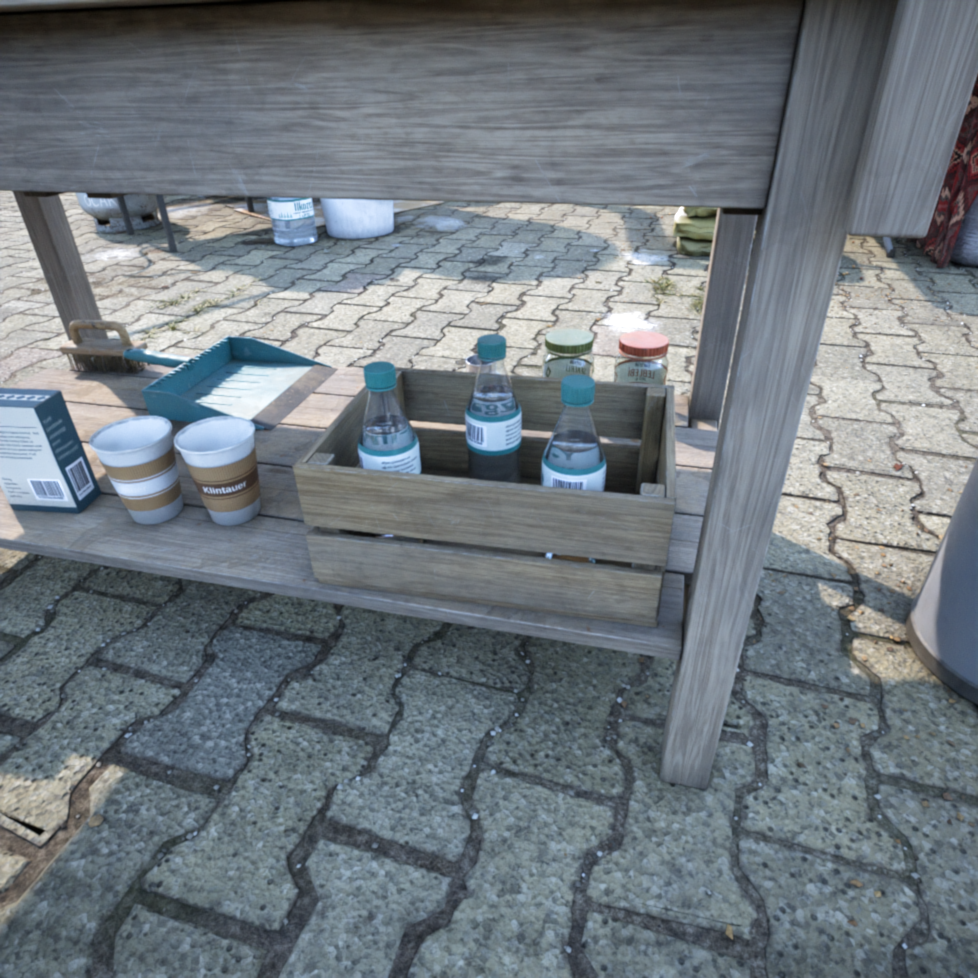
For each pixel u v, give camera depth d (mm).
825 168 407
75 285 1263
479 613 696
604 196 455
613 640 666
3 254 2874
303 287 2373
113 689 882
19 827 727
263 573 757
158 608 1013
